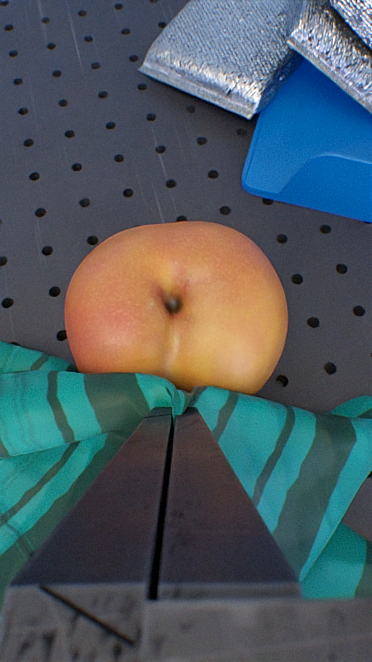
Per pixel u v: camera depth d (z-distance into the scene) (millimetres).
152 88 299
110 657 58
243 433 170
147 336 169
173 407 148
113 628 60
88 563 68
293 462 177
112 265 173
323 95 289
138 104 294
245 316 171
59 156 281
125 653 58
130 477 99
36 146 284
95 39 313
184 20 290
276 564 68
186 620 56
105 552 71
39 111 293
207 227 183
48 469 213
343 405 229
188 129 287
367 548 201
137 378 159
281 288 185
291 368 237
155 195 272
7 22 319
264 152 275
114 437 192
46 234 263
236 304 171
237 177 276
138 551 71
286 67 275
